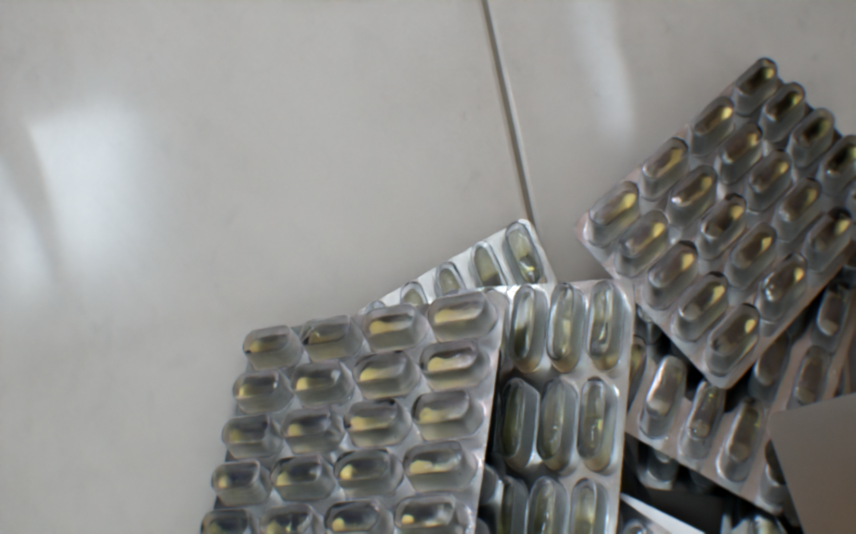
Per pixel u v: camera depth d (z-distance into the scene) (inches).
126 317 20.92
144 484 19.78
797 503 16.04
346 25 22.73
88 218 21.71
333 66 22.42
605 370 17.89
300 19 22.88
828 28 21.85
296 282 20.88
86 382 20.53
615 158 21.23
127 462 19.94
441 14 22.64
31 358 20.79
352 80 22.27
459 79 22.09
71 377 20.59
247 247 21.21
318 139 21.88
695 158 20.20
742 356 18.01
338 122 21.97
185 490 19.68
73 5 23.52
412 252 20.90
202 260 21.19
